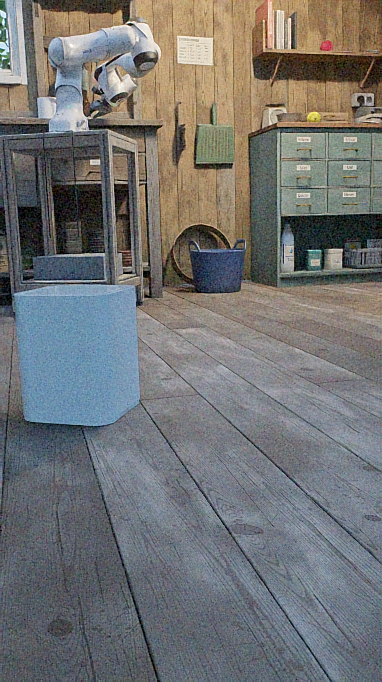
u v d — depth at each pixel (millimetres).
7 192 2675
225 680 537
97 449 1099
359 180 3657
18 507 881
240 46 3789
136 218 2942
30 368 1236
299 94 3929
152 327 2378
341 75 3977
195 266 3470
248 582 681
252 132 3817
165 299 3249
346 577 686
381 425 1182
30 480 974
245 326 2343
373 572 694
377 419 1218
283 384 1497
